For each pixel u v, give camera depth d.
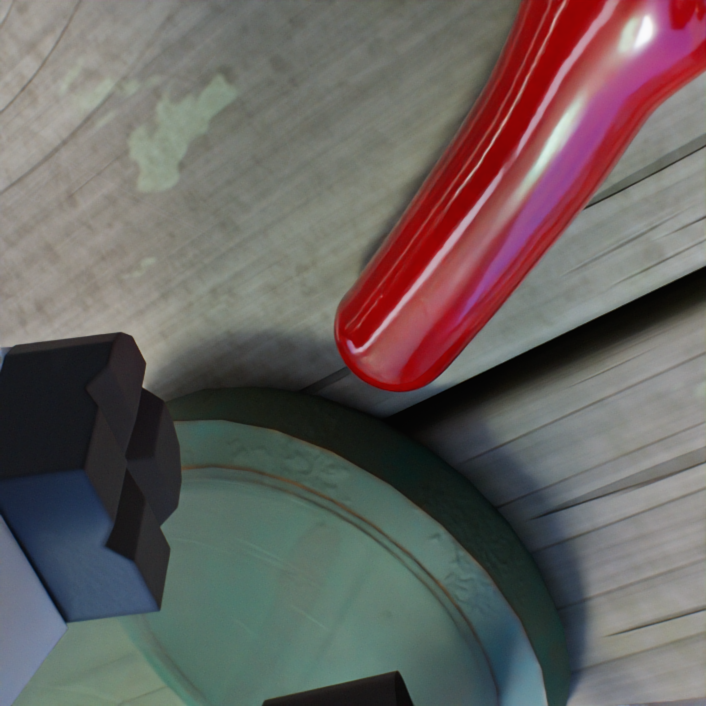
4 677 0.135
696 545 0.228
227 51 0.218
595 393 0.221
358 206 0.222
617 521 0.232
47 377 0.136
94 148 0.240
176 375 0.260
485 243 0.200
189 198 0.236
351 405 0.245
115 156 0.239
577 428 0.226
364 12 0.204
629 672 0.249
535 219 0.195
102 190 0.244
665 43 0.172
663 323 0.211
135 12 0.221
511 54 0.185
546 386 0.226
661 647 0.242
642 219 0.202
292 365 0.246
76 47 0.230
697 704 0.091
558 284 0.213
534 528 0.241
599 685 0.254
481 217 0.198
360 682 0.097
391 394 0.239
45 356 0.138
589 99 0.181
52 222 0.253
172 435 0.148
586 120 0.183
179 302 0.250
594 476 0.229
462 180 0.197
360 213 0.223
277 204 0.229
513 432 0.232
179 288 0.248
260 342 0.246
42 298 0.265
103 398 0.136
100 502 0.130
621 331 0.218
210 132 0.227
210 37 0.218
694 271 0.217
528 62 0.182
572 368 0.222
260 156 0.226
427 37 0.201
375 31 0.205
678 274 0.205
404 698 0.101
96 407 0.132
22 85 0.240
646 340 0.213
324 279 0.233
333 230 0.227
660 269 0.205
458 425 0.238
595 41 0.175
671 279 0.206
